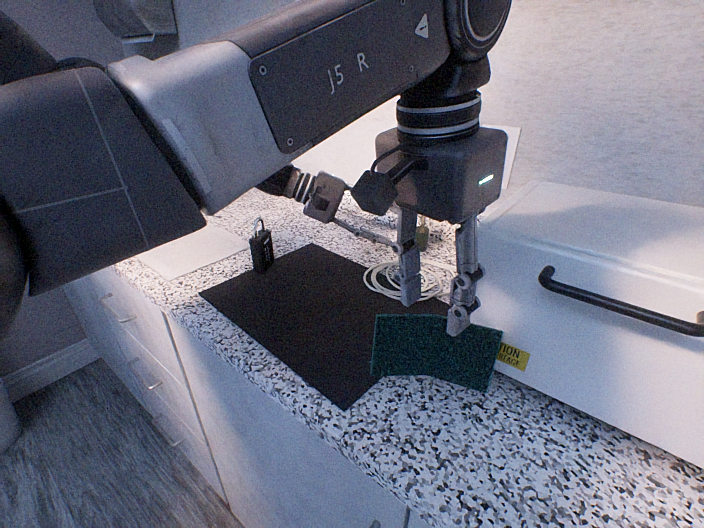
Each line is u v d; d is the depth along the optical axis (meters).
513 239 0.375
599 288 0.338
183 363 0.728
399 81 0.198
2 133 0.106
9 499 1.183
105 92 0.118
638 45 0.497
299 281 0.665
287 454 0.547
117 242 0.132
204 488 1.209
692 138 0.500
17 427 1.375
